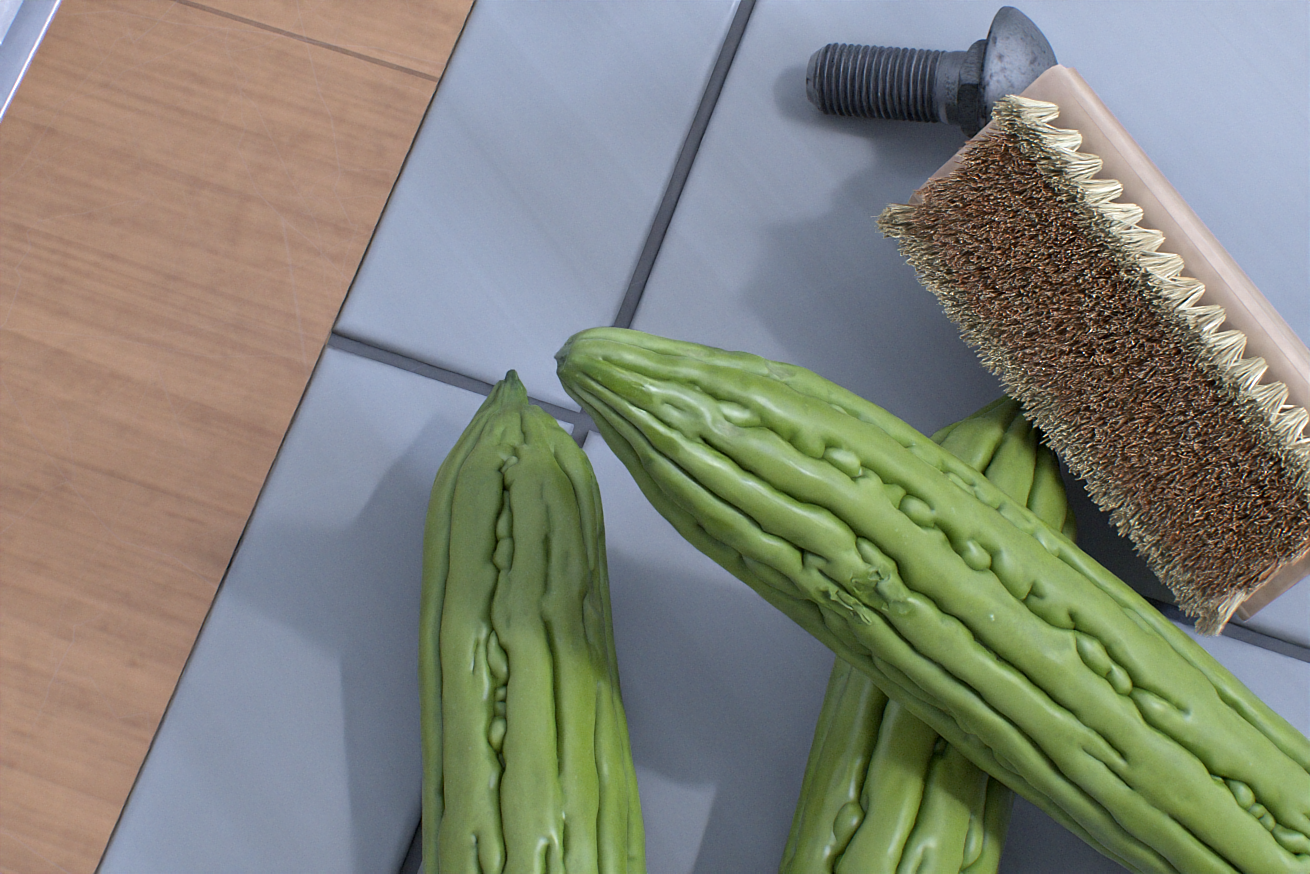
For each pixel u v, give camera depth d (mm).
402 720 516
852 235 556
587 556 496
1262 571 495
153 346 546
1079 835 475
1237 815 464
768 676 520
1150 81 570
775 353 546
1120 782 461
